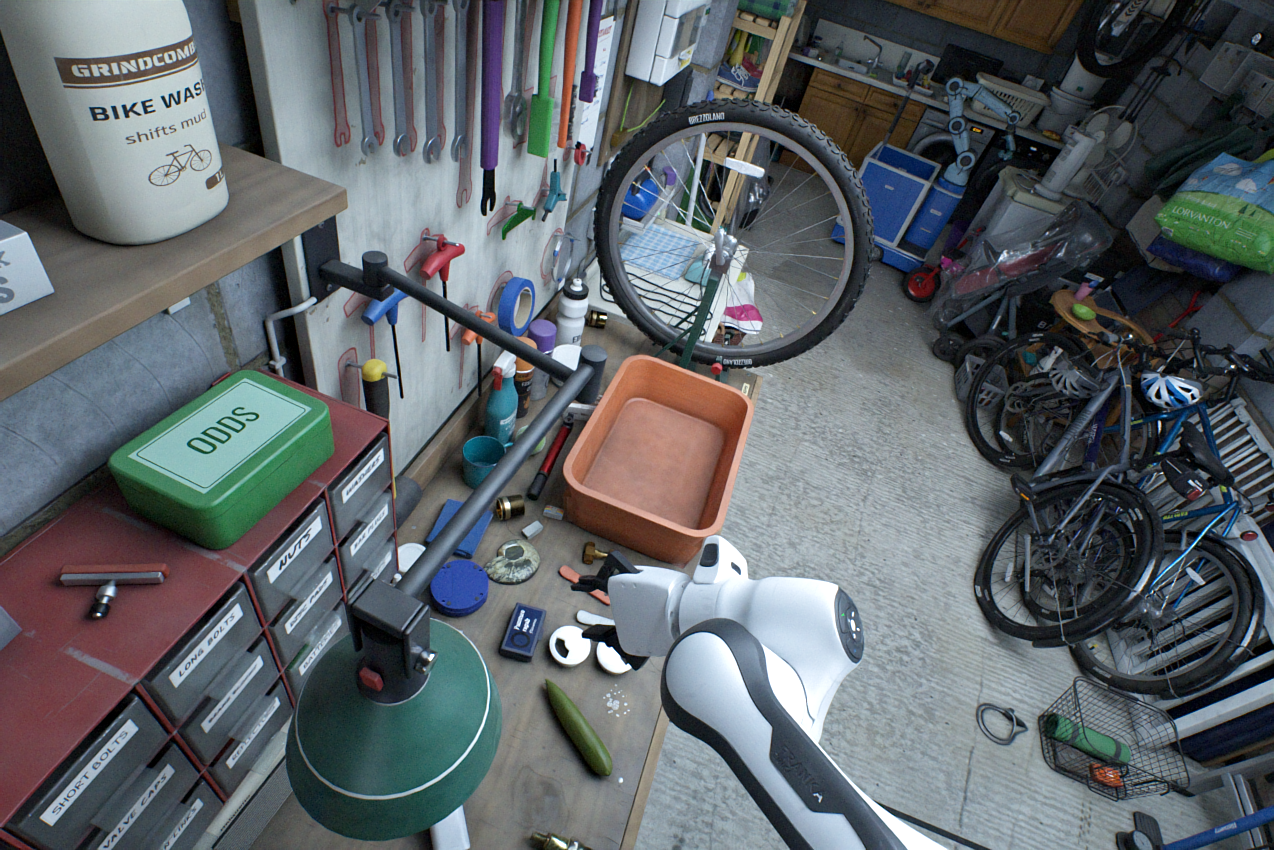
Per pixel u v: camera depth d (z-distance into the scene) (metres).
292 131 0.559
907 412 3.432
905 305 4.365
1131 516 2.225
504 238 1.042
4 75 0.374
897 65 5.611
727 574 0.692
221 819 0.704
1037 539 2.425
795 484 2.826
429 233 0.861
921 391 3.617
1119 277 3.913
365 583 0.363
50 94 0.337
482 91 0.796
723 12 1.948
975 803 1.967
